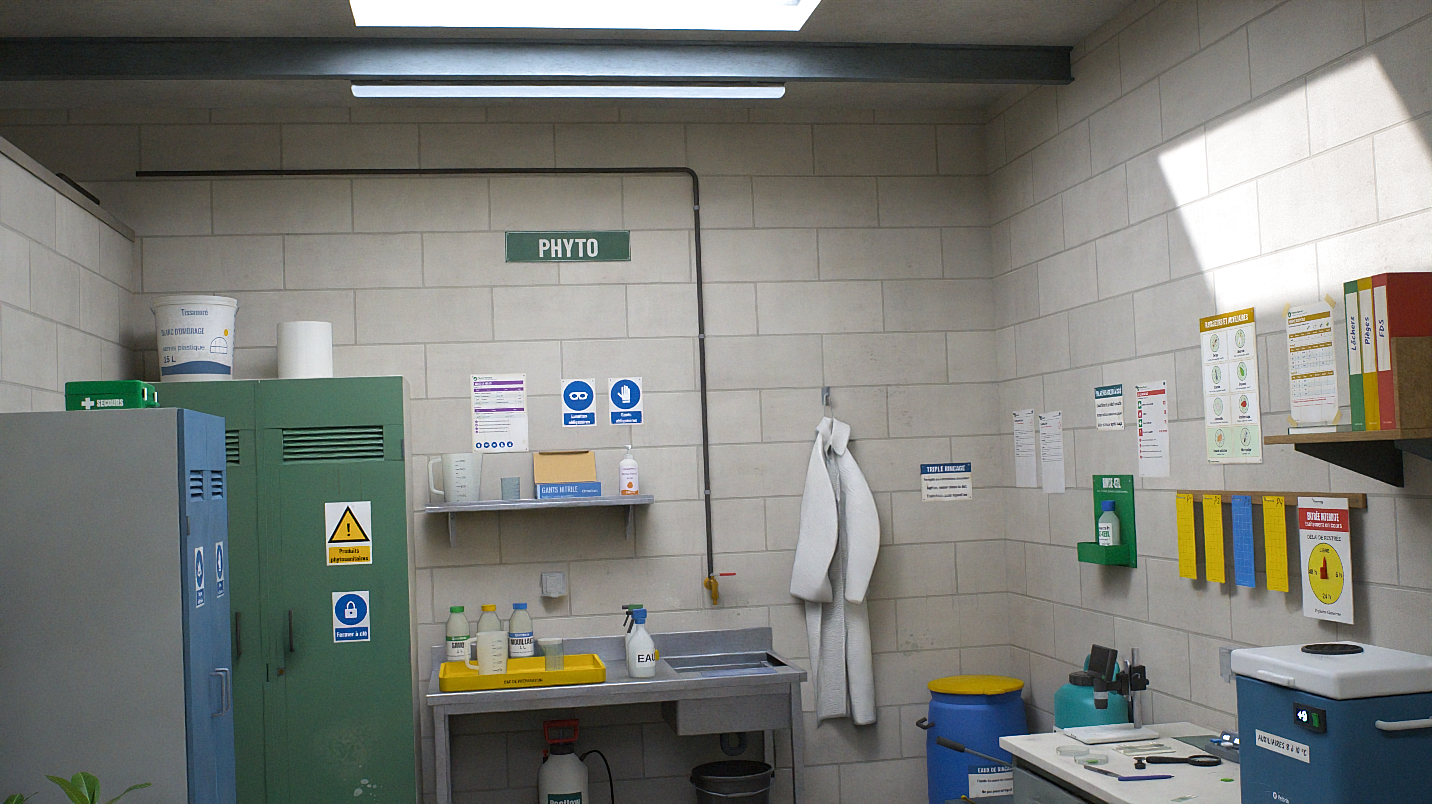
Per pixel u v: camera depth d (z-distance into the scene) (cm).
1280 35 363.0
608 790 538.1
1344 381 341.2
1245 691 303.6
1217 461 401.7
